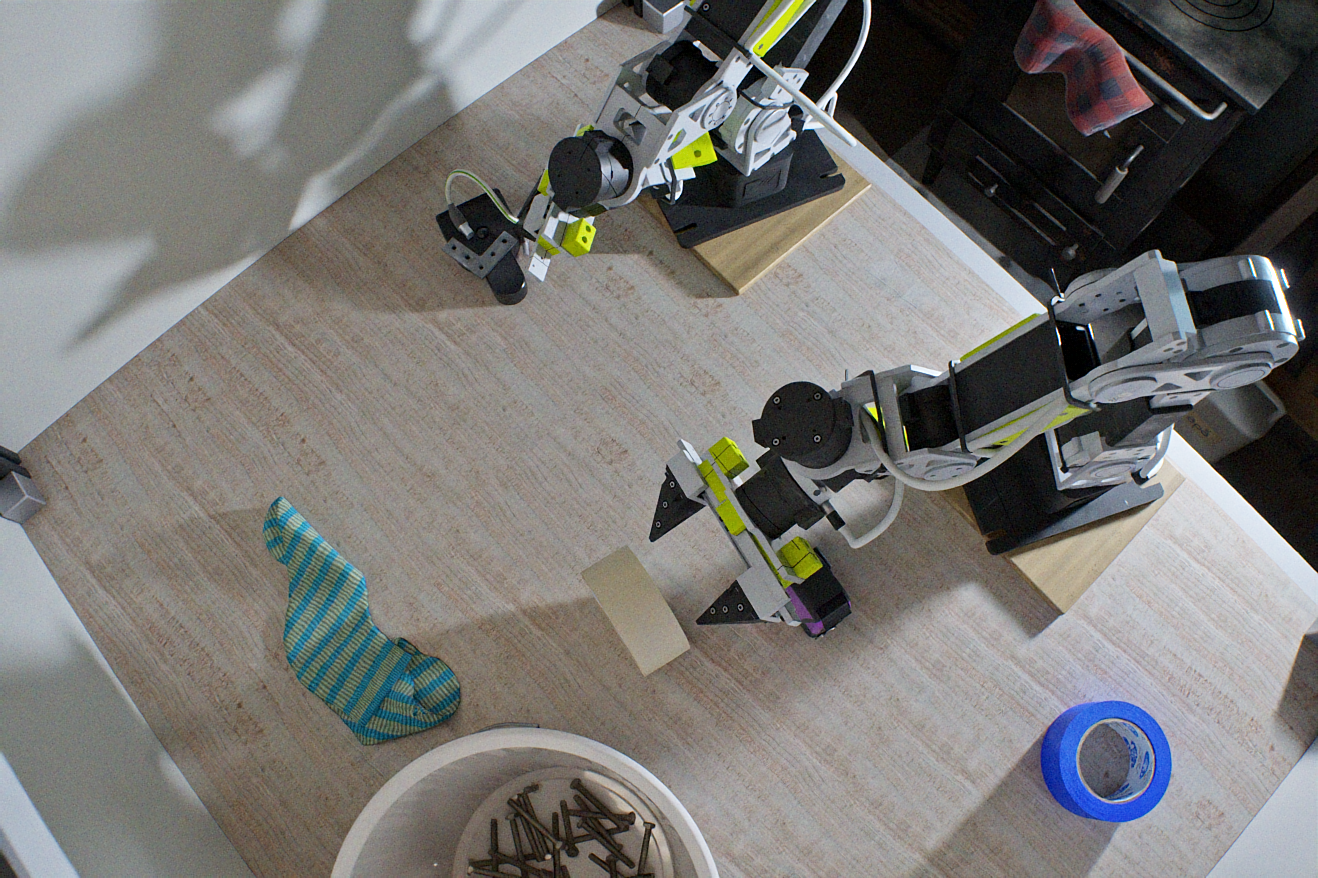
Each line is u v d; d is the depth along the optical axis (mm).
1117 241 1667
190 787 869
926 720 897
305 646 912
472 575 939
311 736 889
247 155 914
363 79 951
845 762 885
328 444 980
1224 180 2021
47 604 877
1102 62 1317
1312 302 1745
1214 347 569
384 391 998
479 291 1033
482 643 918
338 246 1051
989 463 639
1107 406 745
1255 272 568
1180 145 1401
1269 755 883
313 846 858
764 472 803
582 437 983
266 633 919
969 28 2154
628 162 809
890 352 1013
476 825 864
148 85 765
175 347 1014
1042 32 1363
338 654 901
